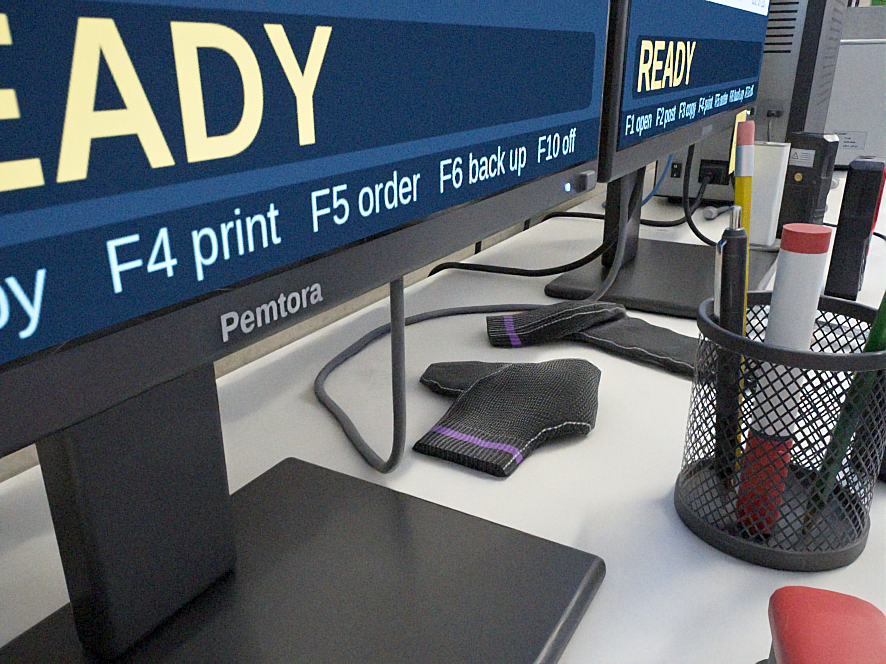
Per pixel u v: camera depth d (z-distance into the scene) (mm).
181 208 166
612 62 415
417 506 335
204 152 168
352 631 263
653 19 452
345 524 323
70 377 150
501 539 312
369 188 226
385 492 346
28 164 134
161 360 170
